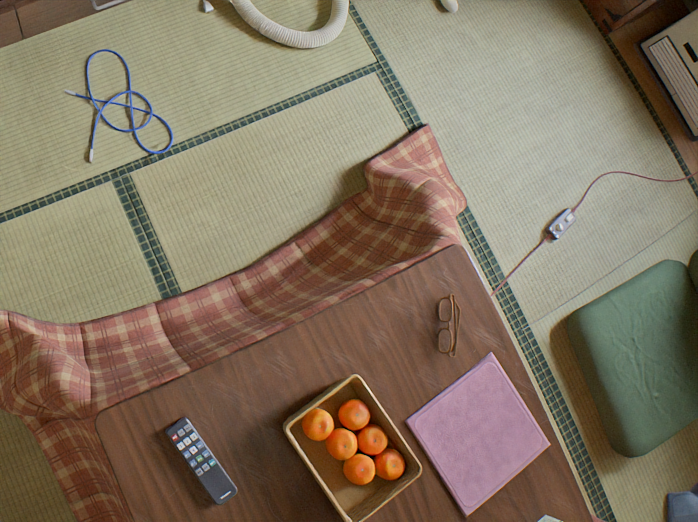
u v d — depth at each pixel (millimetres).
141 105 1883
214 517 1149
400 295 1302
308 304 1414
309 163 1818
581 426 1527
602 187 1778
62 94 1896
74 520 1481
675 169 1793
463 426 1195
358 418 1170
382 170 1727
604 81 1907
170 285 1698
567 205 1760
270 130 1854
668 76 1851
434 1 2010
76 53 1944
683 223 1728
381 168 1738
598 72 1918
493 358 1242
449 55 1940
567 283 1676
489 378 1229
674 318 1535
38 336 1541
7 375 1537
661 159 1806
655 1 1727
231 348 1304
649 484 1451
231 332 1469
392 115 1869
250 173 1808
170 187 1795
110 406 1234
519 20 1987
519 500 1135
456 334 1245
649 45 1895
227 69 1924
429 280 1312
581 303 1653
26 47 1952
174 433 1193
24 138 1848
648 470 1466
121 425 1216
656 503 1428
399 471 1130
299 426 1207
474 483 1151
